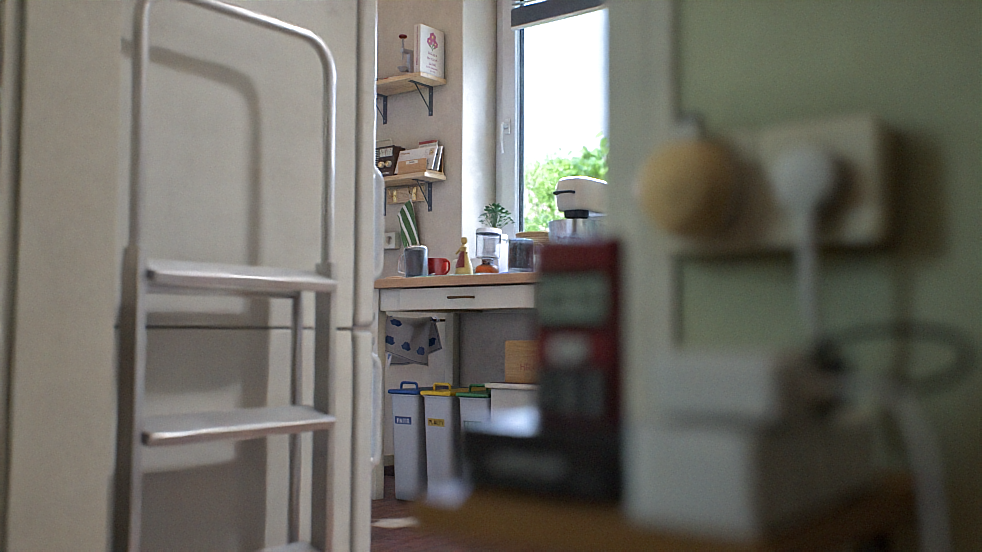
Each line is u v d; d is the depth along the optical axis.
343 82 1.951
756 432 0.380
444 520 0.458
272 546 1.769
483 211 4.239
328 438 1.728
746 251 0.630
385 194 4.401
